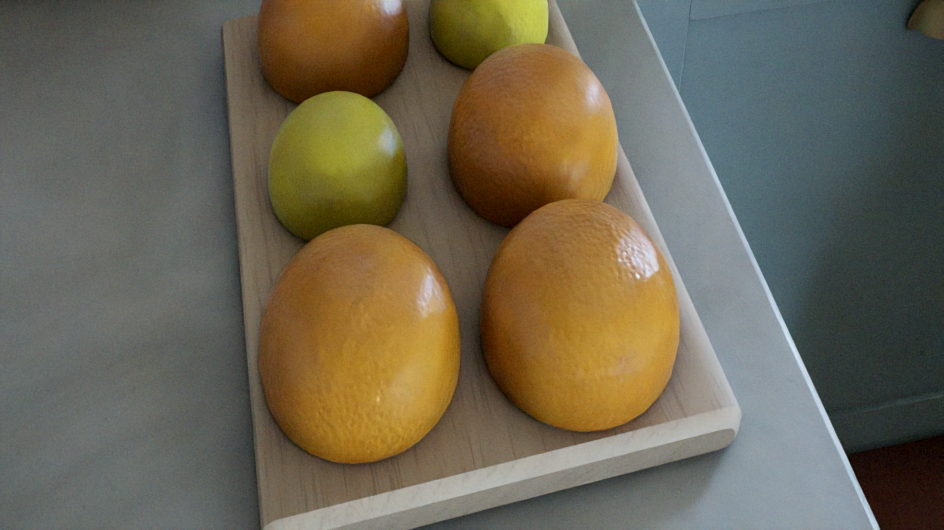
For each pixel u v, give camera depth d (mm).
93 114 481
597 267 337
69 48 515
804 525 339
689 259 416
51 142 469
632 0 536
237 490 350
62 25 528
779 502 345
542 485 340
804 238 1171
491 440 341
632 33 517
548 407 338
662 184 445
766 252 1171
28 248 426
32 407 374
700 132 1060
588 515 342
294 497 328
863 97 1076
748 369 380
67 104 486
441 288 348
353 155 391
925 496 1466
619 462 344
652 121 472
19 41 519
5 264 420
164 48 514
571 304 332
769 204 1132
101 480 354
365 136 397
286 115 451
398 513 330
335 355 323
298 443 337
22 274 416
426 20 496
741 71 1028
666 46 986
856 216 1167
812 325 1253
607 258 339
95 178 453
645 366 335
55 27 527
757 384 376
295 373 327
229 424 368
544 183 391
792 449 358
